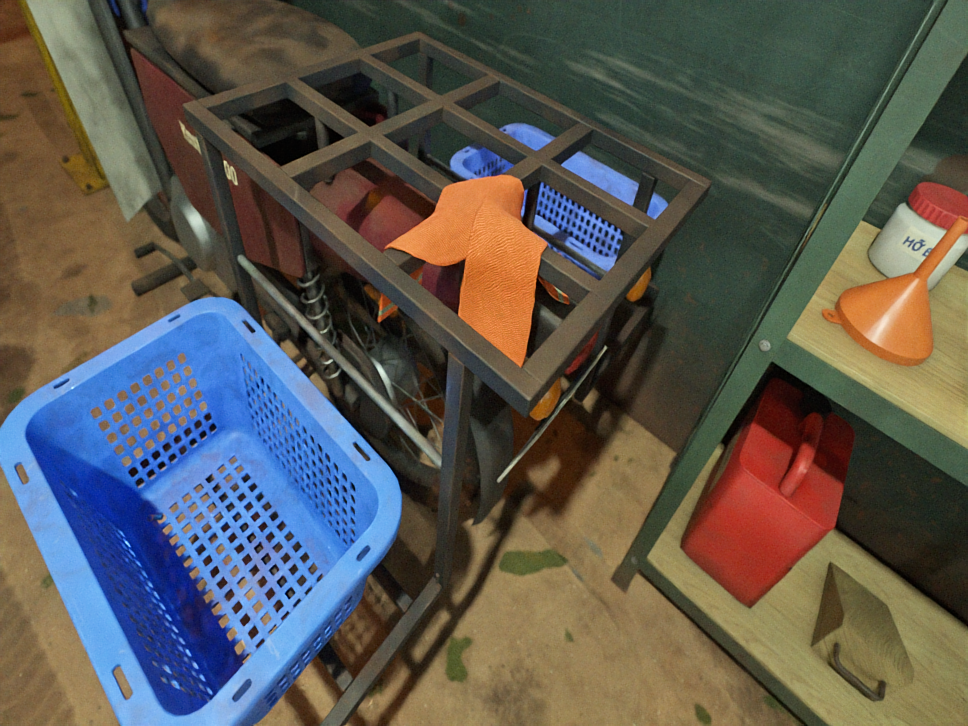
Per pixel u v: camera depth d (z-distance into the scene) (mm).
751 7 850
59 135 2048
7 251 1594
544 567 1143
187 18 793
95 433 621
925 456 592
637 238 562
